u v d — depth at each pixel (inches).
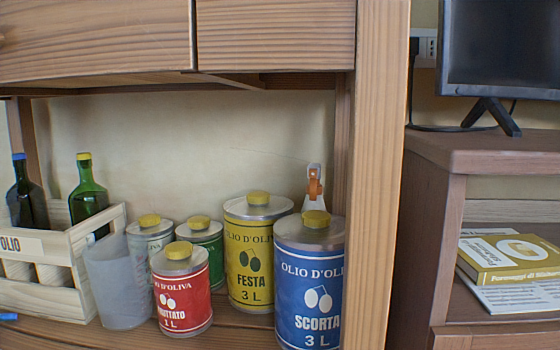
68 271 24.52
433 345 13.56
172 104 28.54
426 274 14.91
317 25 10.51
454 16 17.69
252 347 20.43
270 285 23.54
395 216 11.53
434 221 14.13
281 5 10.47
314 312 18.46
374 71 10.49
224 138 28.79
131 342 20.39
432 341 13.70
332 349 19.27
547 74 17.81
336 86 24.01
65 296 21.27
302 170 28.77
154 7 10.74
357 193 11.47
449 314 14.70
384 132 10.90
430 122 26.78
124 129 29.51
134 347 19.95
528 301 14.97
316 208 24.47
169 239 27.16
